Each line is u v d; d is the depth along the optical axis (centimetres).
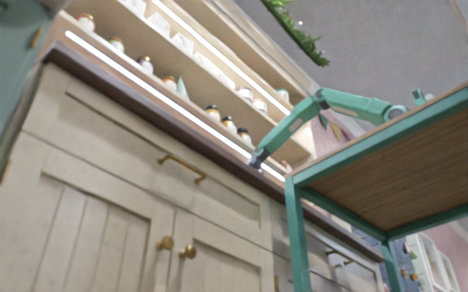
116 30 157.4
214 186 107.9
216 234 98.9
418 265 329.1
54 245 67.9
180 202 94.1
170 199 92.0
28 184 68.0
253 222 114.5
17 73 61.5
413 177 122.2
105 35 159.3
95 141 83.9
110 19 153.5
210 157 109.5
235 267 100.4
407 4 276.8
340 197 131.8
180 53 166.3
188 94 185.2
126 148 89.7
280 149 218.1
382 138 103.2
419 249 334.5
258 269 107.1
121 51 140.3
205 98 187.2
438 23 288.8
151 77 142.7
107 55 134.5
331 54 311.2
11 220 63.4
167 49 164.7
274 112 231.4
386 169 118.9
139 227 83.1
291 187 119.5
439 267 398.3
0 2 65.3
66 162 75.4
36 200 68.8
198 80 178.2
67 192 73.9
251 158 165.3
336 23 289.0
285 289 110.9
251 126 203.0
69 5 148.7
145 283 77.3
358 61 316.7
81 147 79.5
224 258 98.8
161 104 153.1
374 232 145.0
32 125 73.3
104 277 72.3
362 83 335.3
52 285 64.8
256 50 219.3
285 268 115.2
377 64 319.1
